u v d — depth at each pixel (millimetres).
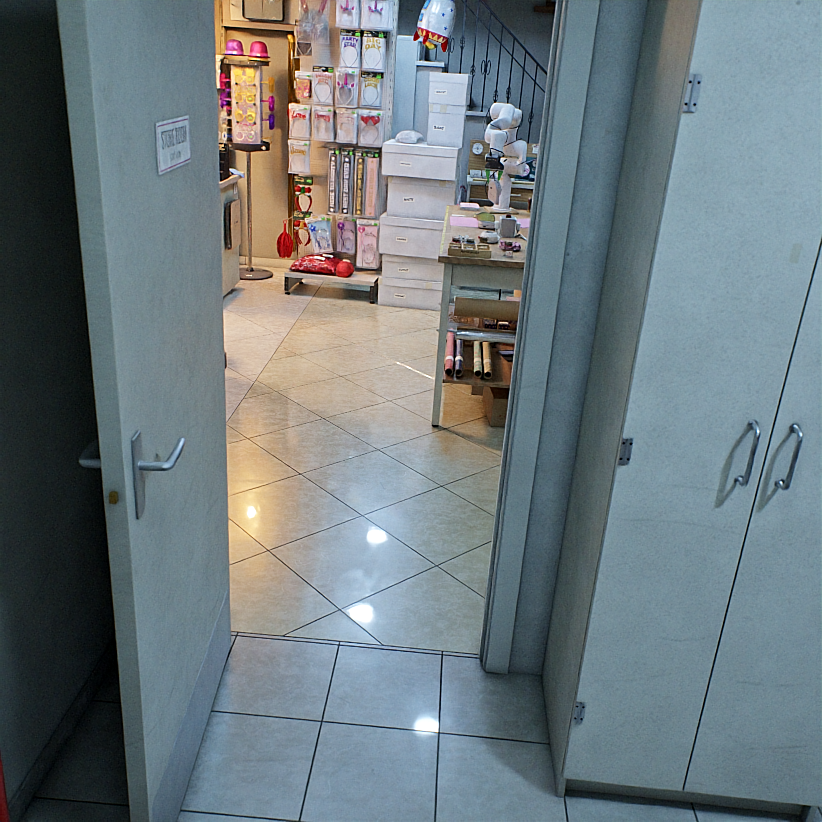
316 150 6373
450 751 2245
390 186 6023
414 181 5986
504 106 4827
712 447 1711
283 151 6905
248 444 3928
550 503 2324
